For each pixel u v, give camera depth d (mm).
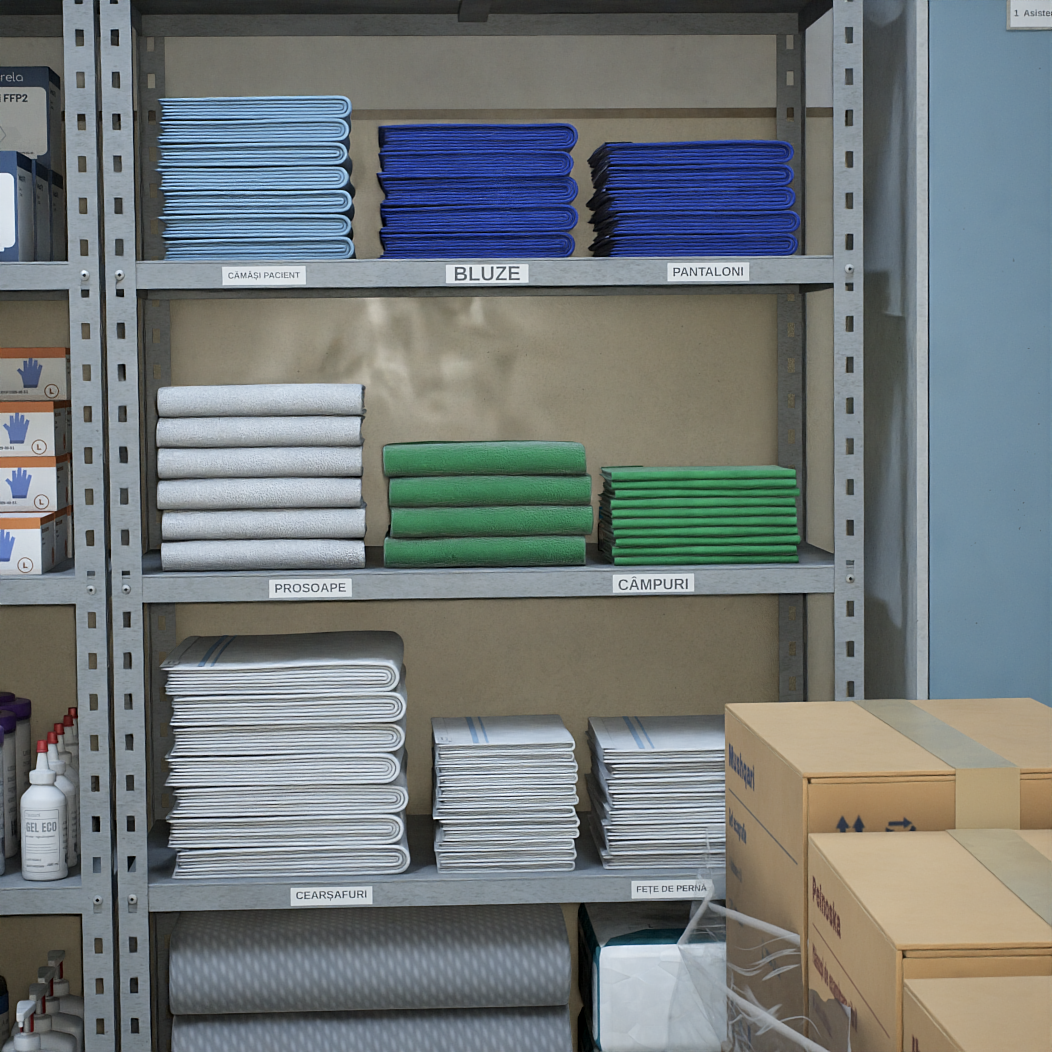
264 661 3231
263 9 3525
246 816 3219
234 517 3184
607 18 3597
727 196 3190
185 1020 3250
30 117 3426
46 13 3543
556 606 3672
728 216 3193
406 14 3582
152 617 3619
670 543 3208
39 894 3168
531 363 3649
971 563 3192
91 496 3628
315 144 3154
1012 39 3155
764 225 3197
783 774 1984
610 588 3183
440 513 3193
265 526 3185
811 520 3684
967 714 2204
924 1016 1434
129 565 3146
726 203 3189
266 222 3166
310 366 3633
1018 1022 1390
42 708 3642
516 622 3671
